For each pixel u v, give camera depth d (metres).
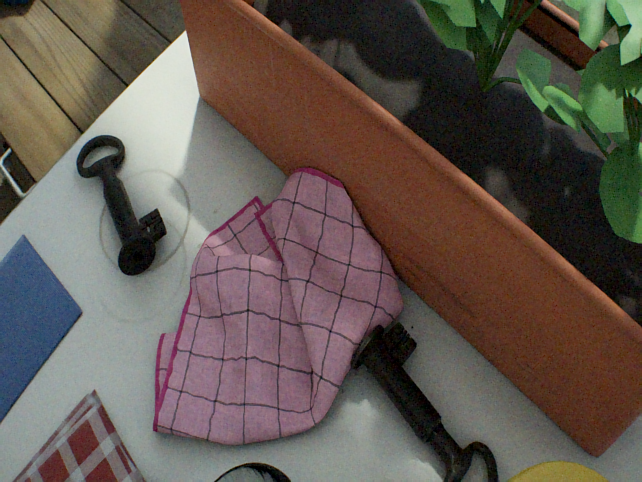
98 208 0.581
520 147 0.431
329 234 0.528
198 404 0.481
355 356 0.477
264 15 0.497
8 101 1.036
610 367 0.382
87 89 1.038
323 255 0.522
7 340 0.517
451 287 0.479
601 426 0.425
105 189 0.564
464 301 0.476
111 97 1.026
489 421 0.481
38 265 0.550
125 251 0.521
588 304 0.366
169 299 0.536
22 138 0.995
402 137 0.410
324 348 0.469
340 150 0.487
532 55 0.411
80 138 0.621
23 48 1.097
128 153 0.609
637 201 0.365
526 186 0.416
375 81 0.461
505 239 0.395
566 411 0.451
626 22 0.321
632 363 0.362
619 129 0.321
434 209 0.437
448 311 0.503
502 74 0.463
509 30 0.408
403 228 0.483
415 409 0.463
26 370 0.505
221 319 0.509
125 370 0.507
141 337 0.521
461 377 0.498
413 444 0.475
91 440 0.475
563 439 0.471
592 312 0.367
